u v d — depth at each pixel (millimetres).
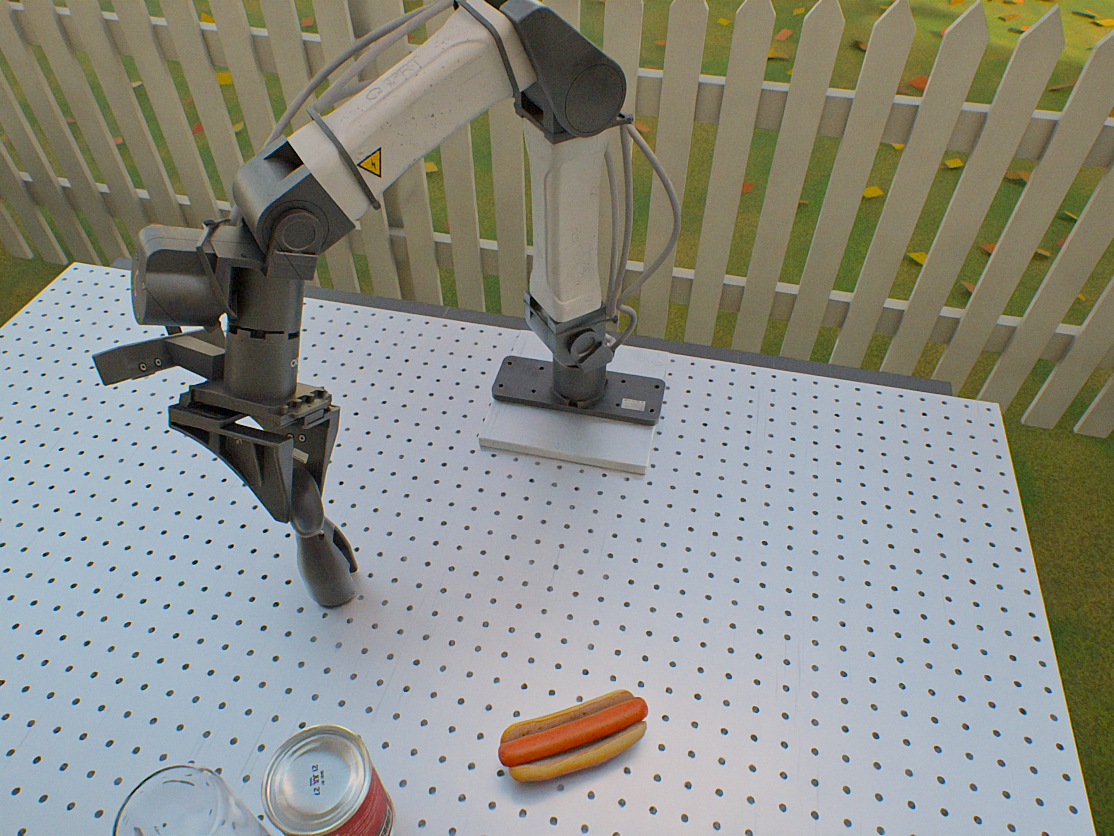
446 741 654
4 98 2080
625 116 648
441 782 632
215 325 596
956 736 659
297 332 634
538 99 628
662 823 611
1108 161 1547
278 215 551
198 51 1839
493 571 768
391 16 1667
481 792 626
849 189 1698
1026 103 1491
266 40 1797
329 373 962
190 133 2031
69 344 997
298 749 544
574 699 679
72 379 953
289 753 541
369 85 576
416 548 786
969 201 1653
